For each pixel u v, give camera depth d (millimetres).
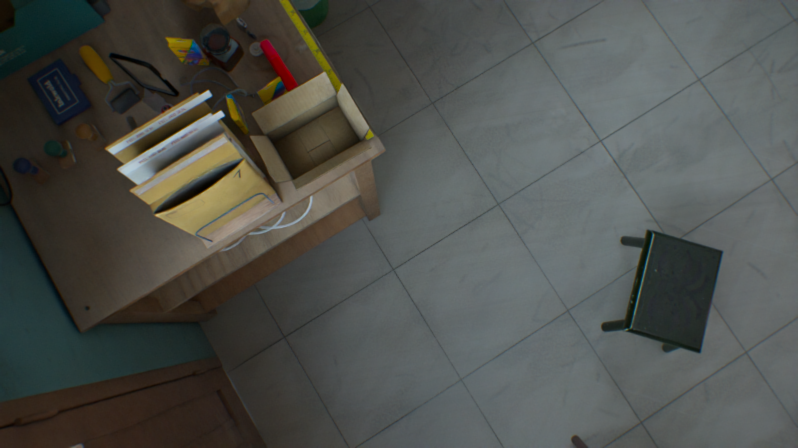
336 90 1311
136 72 1316
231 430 1791
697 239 2072
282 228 1600
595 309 2037
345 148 1286
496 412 1988
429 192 2094
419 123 2129
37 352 1076
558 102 2142
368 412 1987
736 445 1974
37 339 1099
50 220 1268
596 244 2069
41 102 1305
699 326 1809
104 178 1281
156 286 1249
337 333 2023
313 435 1976
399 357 2012
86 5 1250
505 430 1980
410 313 2033
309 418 1983
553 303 2040
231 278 1919
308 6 1968
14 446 892
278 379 2001
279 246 1934
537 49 2173
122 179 1281
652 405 1993
